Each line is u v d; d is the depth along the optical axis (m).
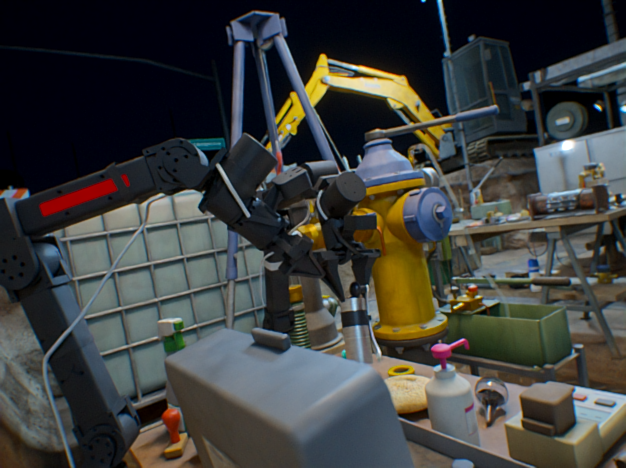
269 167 0.593
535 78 4.836
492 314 1.785
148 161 0.581
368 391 0.272
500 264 6.392
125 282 2.089
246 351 0.392
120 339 2.060
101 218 2.049
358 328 0.760
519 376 2.579
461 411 0.611
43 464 2.392
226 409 0.324
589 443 0.522
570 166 4.451
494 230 3.035
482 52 8.672
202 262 2.303
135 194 0.580
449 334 1.751
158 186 0.577
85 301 1.990
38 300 0.580
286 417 0.259
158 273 2.176
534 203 2.848
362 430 0.265
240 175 0.575
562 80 4.945
